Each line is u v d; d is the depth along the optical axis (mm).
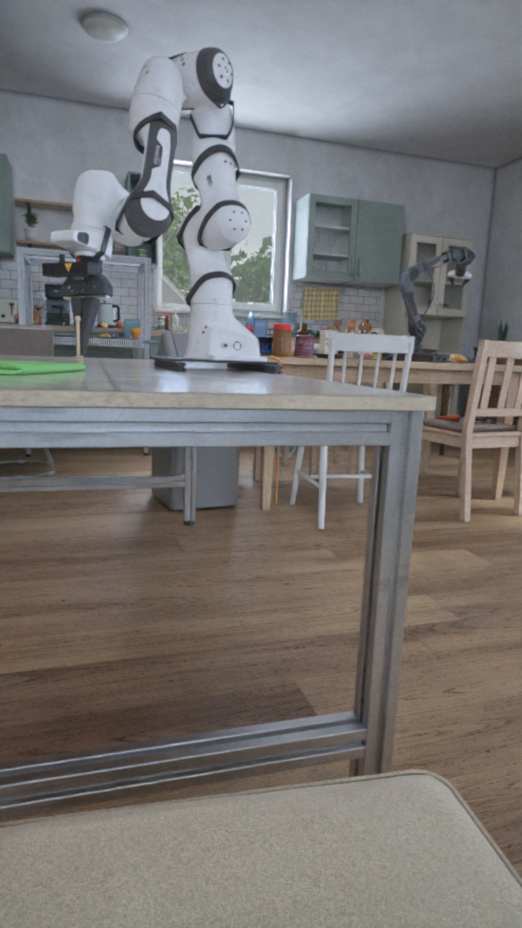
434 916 440
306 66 4061
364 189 5677
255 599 1839
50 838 496
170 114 1272
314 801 550
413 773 613
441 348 6184
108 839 498
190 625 1649
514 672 1467
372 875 472
